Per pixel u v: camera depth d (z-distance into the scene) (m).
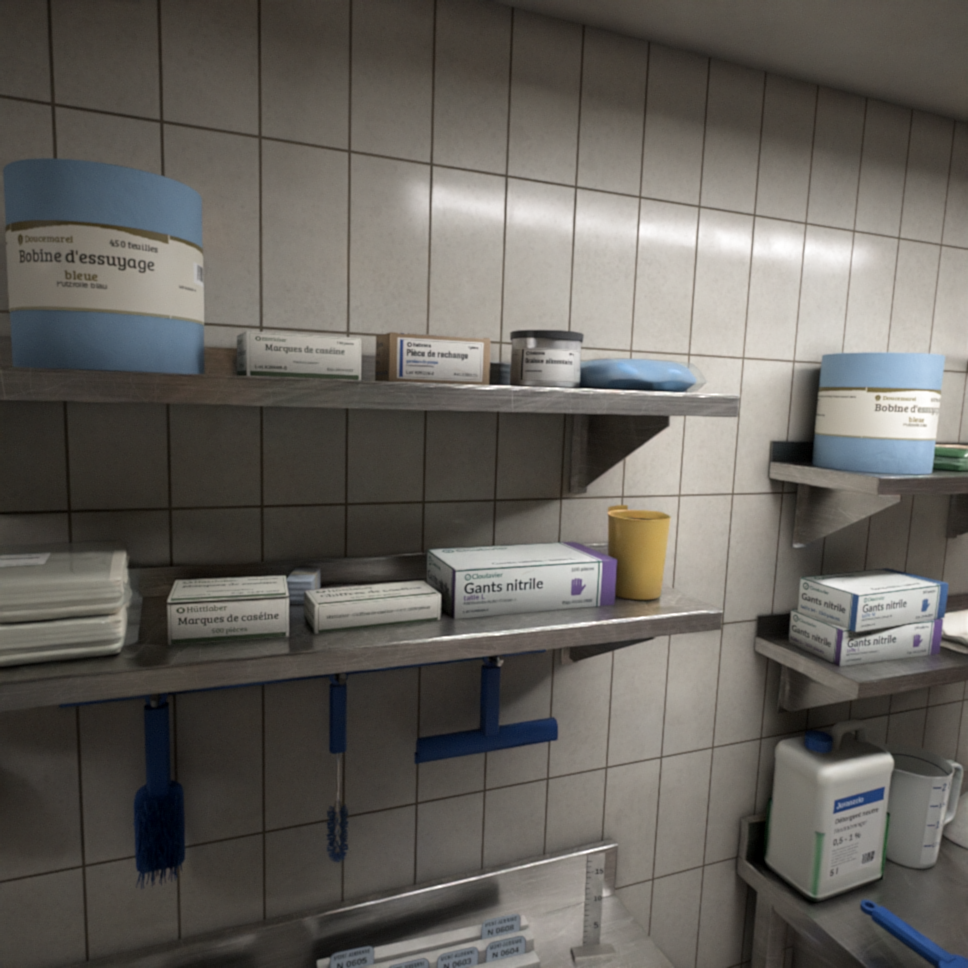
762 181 1.264
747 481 1.340
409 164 1.032
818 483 1.245
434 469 1.107
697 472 1.294
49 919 0.985
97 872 1.000
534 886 1.250
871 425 1.196
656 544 1.021
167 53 0.903
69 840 0.981
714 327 1.267
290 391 0.751
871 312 1.400
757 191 1.263
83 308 0.703
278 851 1.094
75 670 0.719
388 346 0.869
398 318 1.056
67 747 0.965
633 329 1.206
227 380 0.727
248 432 0.998
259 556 1.026
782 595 1.410
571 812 1.289
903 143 1.374
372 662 0.824
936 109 1.370
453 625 0.897
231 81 0.934
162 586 0.977
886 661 1.276
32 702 0.699
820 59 1.187
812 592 1.303
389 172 1.023
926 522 1.537
